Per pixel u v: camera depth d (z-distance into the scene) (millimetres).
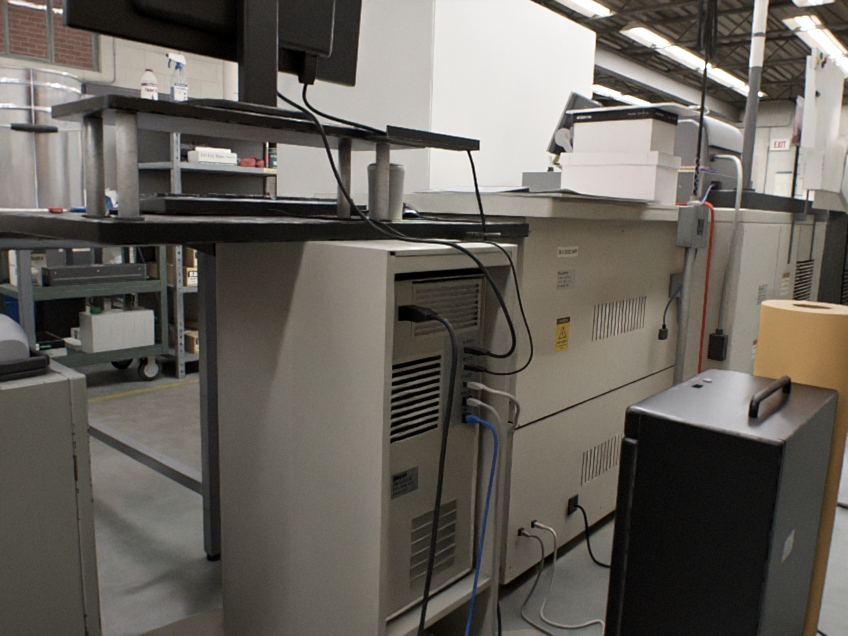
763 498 1016
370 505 984
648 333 2120
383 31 2531
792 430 1050
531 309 1580
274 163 4204
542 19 2904
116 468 2399
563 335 1710
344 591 1045
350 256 960
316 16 1071
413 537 1098
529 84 2890
